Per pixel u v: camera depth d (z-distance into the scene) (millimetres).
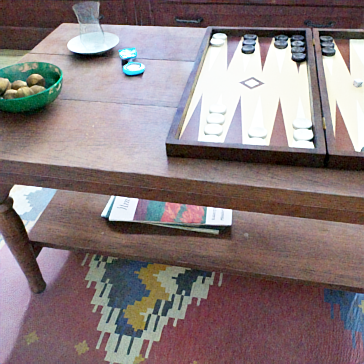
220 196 638
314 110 649
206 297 939
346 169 576
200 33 973
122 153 631
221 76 787
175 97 752
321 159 572
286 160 584
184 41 942
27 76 782
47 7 1891
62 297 958
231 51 869
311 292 937
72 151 641
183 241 886
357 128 637
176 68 841
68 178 631
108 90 784
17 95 703
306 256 841
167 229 915
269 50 864
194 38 952
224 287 957
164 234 904
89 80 819
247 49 857
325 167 584
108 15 1853
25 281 997
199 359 833
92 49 921
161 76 817
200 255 856
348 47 858
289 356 827
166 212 934
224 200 641
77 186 692
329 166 577
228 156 597
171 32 986
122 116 711
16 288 983
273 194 565
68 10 1878
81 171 615
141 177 597
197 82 773
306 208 617
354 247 853
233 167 593
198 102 718
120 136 666
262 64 817
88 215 959
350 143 609
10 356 856
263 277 821
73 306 939
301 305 911
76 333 889
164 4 1774
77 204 989
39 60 901
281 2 1663
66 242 900
